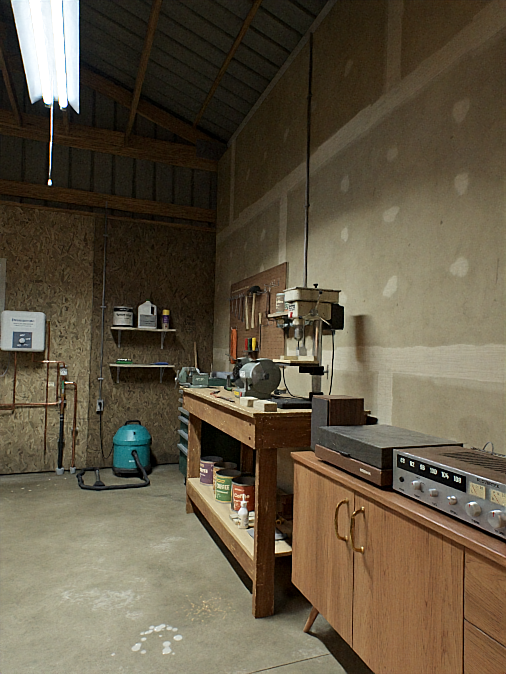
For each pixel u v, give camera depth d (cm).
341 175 252.9
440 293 180.4
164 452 463.0
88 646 178.1
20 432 416.3
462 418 168.1
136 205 466.0
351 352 237.6
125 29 391.6
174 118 477.5
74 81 249.6
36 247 422.9
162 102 475.0
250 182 391.0
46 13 204.3
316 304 217.4
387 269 212.0
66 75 250.6
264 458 201.6
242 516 234.2
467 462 124.5
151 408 458.9
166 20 365.6
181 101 462.2
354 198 239.9
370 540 141.7
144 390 456.6
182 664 169.1
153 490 377.1
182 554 259.8
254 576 200.9
